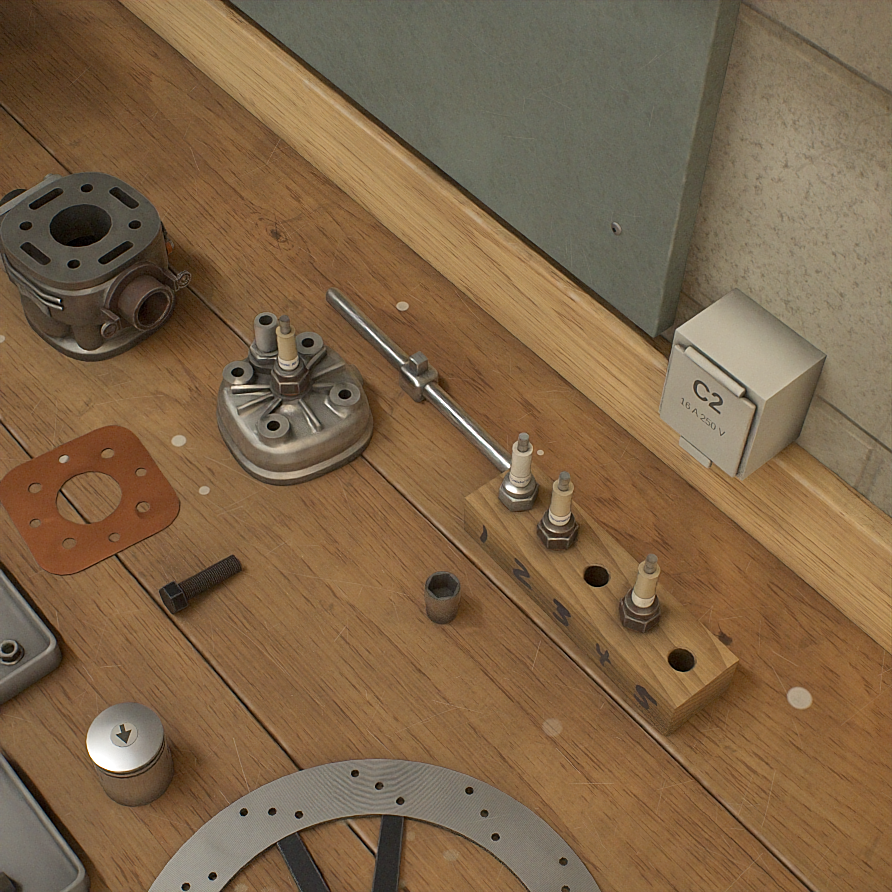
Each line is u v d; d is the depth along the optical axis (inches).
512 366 38.70
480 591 34.43
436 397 37.19
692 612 34.16
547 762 31.80
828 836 30.85
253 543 35.15
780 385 30.39
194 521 35.52
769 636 33.80
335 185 42.86
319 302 40.00
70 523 35.37
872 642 33.75
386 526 35.52
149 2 46.18
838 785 31.56
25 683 32.39
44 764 31.58
